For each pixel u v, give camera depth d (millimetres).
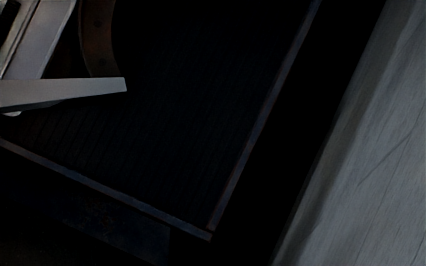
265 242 1924
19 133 1106
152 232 1622
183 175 1116
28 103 471
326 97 1986
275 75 1147
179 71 1136
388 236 600
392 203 646
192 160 1120
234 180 1107
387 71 1170
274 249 1858
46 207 1612
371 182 815
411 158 654
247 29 1152
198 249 1223
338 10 2019
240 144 1129
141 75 1130
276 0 1162
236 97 1138
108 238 1613
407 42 1084
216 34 1148
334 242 884
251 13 1157
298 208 1695
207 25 1149
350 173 1038
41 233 1883
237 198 1933
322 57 1999
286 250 1496
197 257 1308
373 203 741
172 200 1110
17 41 1114
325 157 1602
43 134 1108
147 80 1130
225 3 1155
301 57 1995
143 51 1135
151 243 1619
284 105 1974
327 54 2001
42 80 476
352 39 2012
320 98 1984
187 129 1125
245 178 1941
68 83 484
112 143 1114
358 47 2010
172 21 1145
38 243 1880
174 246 1281
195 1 1152
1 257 1868
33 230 1883
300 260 1158
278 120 1968
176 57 1138
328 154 1560
